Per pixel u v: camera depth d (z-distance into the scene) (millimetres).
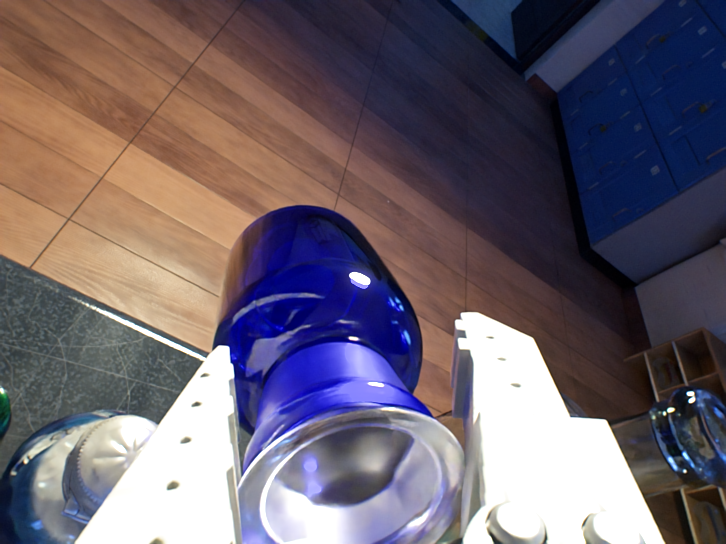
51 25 1368
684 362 2211
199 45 1697
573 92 3543
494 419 70
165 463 77
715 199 2345
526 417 70
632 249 2629
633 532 52
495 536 53
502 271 2157
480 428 68
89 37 1427
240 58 1797
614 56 3333
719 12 2723
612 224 2589
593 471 62
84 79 1344
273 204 1536
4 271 236
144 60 1510
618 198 2648
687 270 2536
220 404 92
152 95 1461
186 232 1298
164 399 250
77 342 239
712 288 2381
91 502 116
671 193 2377
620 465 63
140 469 76
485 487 59
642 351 2513
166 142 1405
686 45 2808
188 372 264
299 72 1979
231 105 1644
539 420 70
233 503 79
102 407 232
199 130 1504
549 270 2428
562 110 3526
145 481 74
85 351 240
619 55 3306
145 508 69
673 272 2596
